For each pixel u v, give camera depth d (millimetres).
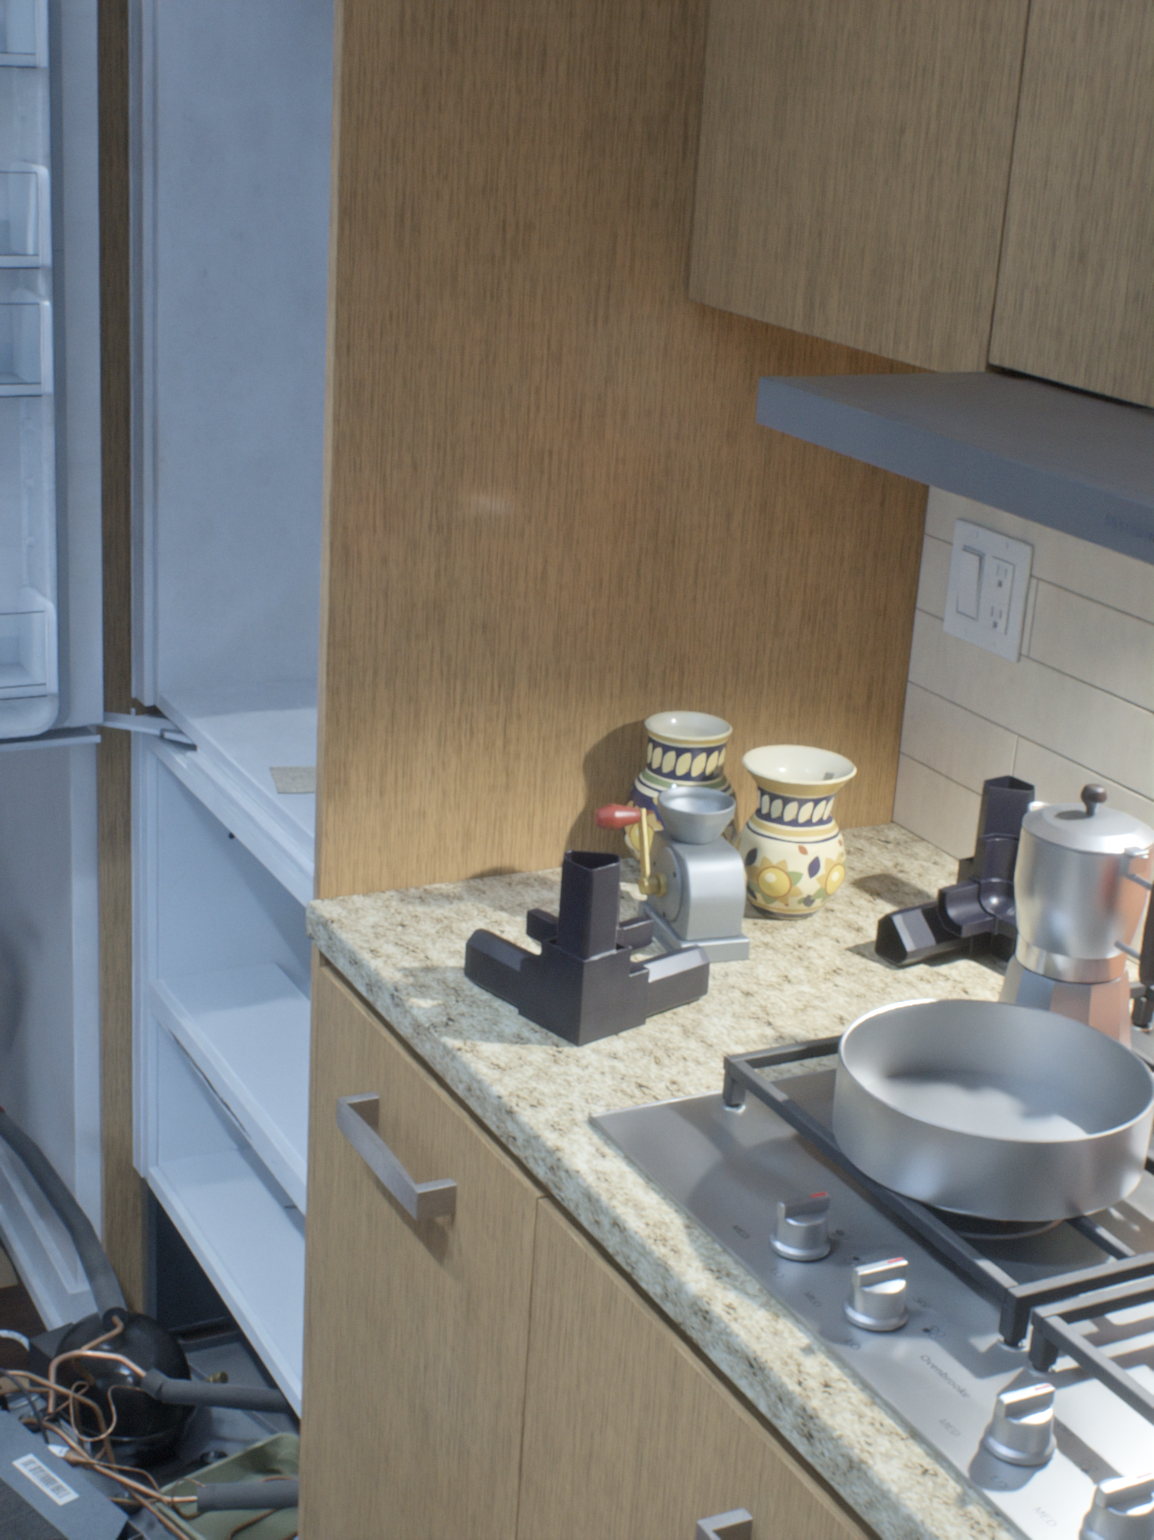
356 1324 2105
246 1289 2580
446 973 1936
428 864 2120
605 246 2002
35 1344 2790
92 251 2407
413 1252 1959
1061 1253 1553
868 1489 1319
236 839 2745
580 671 2130
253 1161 2856
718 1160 1647
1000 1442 1327
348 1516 2178
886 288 1784
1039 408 1534
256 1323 2527
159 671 2633
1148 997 1895
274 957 2821
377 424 1955
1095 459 1369
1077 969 1711
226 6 2426
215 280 2516
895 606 2278
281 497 2634
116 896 2763
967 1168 1499
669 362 2069
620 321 2033
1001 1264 1534
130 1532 2272
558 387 2025
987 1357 1427
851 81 1798
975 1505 1292
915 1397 1382
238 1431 2788
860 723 2305
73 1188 2904
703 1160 1646
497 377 1994
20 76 2279
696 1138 1676
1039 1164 1492
